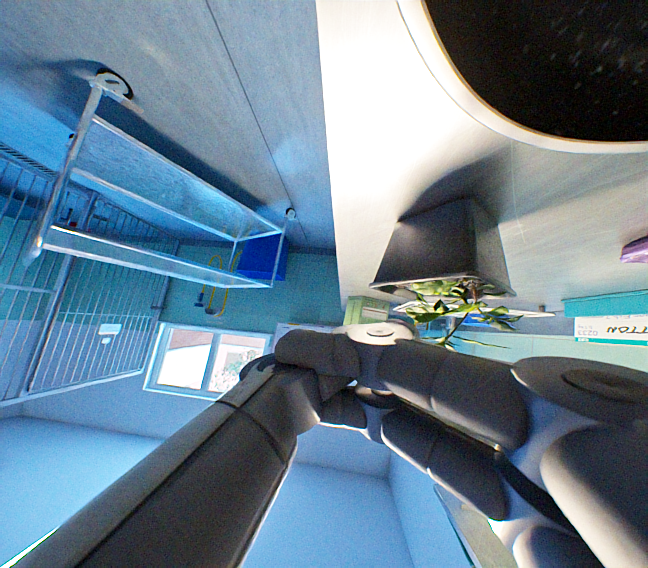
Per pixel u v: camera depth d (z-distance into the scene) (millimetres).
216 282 1542
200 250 2349
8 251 1980
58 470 1564
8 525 1162
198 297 2161
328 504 1515
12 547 1064
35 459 1646
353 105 101
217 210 1268
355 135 116
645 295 326
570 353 561
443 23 51
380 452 1892
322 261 2212
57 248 984
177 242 2343
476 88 61
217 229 1556
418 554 1145
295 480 1710
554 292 398
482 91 63
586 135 72
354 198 173
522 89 68
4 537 1104
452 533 903
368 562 1166
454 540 884
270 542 1216
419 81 88
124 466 1669
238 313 2201
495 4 57
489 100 64
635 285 312
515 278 339
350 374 51
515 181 137
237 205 1165
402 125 108
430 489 1134
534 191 144
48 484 1440
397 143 118
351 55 82
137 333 2260
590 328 405
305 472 1813
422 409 51
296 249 2250
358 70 87
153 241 2409
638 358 433
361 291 607
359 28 74
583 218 168
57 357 2294
